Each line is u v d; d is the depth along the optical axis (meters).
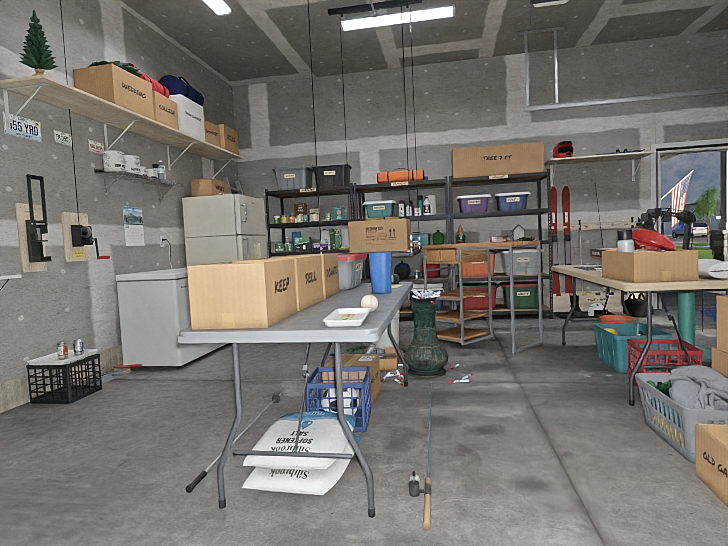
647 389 2.326
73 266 3.771
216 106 6.289
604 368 3.479
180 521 1.759
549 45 5.853
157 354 4.031
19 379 3.259
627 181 5.943
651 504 1.725
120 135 4.153
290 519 1.739
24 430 2.774
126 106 3.891
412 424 2.587
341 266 2.937
